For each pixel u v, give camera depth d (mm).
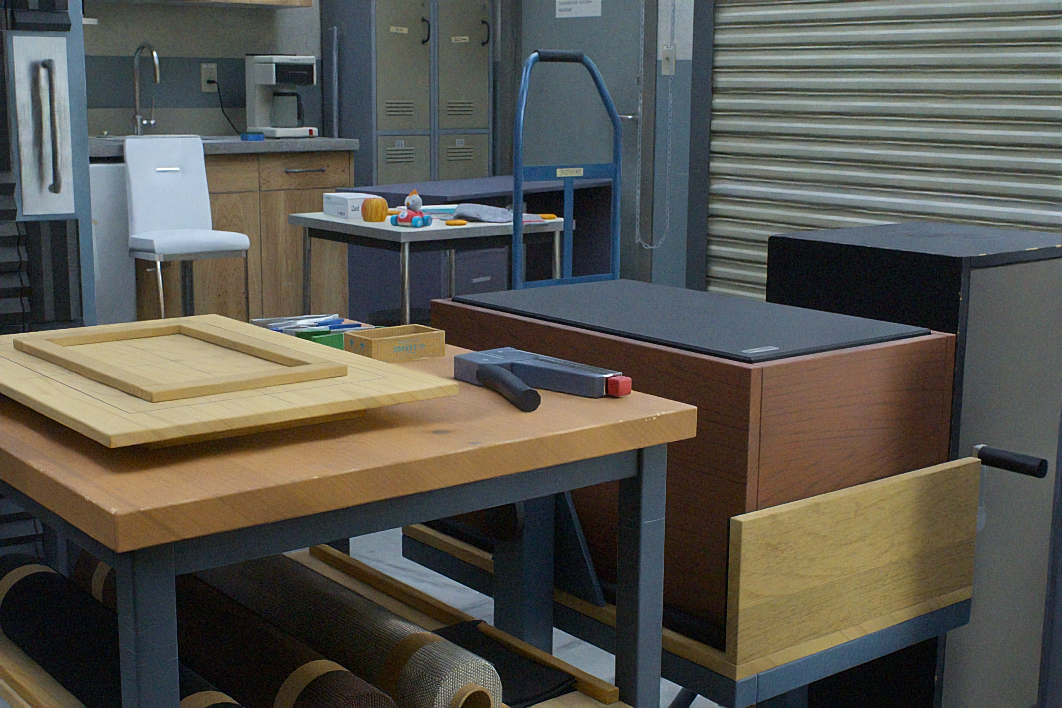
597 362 1723
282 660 1362
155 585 1105
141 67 5616
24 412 1367
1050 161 4148
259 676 1363
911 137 4510
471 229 3931
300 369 1343
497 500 1311
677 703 2296
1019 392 2107
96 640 1410
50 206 2831
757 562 1543
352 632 1458
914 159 4510
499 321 1867
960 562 1784
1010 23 4206
